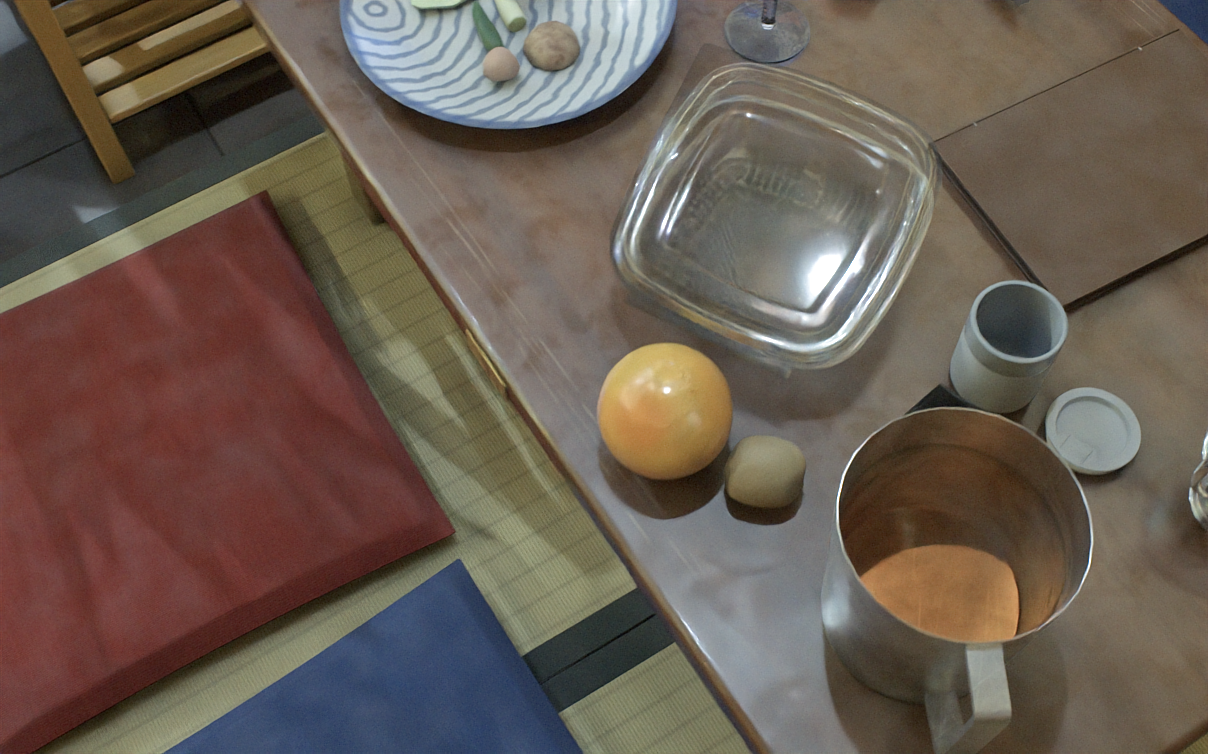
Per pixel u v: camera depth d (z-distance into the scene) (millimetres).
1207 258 998
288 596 1213
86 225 1444
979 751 841
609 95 1052
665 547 908
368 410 1291
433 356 1359
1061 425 930
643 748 1175
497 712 1146
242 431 1270
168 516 1233
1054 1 1115
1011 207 1009
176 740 1190
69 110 1522
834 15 1116
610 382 890
